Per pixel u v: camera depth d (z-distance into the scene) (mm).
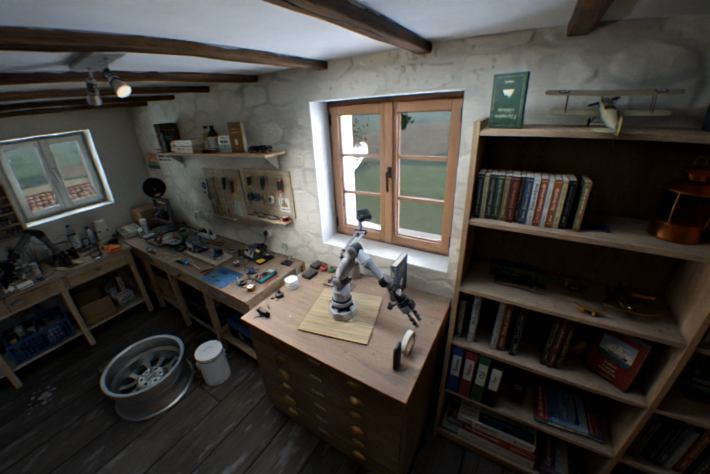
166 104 2516
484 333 1371
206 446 1691
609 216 1031
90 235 2805
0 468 1523
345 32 954
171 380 1955
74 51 676
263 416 1867
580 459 1392
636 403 966
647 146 907
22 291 2037
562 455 1384
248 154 1845
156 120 2718
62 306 2749
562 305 1053
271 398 1855
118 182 3025
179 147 2290
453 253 1500
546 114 1060
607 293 1019
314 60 1400
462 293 1353
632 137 731
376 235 1956
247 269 2153
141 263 3178
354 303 1531
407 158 1646
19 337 2429
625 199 997
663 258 989
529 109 1086
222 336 2369
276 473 1541
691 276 867
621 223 966
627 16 799
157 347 2289
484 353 1267
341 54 1334
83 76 1067
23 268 2315
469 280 1256
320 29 897
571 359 1180
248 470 1559
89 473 1532
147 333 2682
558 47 962
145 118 2829
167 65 1203
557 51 968
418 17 828
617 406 1173
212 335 2622
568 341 1077
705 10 693
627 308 938
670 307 954
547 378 1435
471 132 1238
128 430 1788
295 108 1727
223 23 752
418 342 1315
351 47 1196
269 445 1688
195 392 2058
